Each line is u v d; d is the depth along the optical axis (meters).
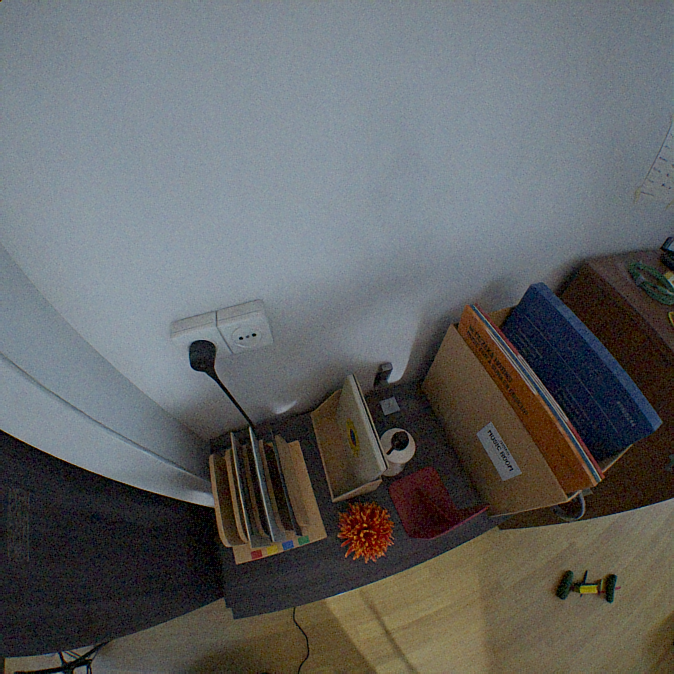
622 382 0.311
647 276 0.470
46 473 0.315
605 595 0.782
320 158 0.242
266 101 0.187
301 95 0.191
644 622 0.618
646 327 0.381
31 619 0.159
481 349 0.416
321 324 0.441
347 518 0.474
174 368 0.409
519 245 0.431
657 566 0.780
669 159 0.325
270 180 0.245
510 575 0.935
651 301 0.414
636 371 0.419
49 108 0.117
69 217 0.192
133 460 0.391
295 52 0.161
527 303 0.461
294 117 0.205
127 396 0.376
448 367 0.527
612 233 0.485
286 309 0.391
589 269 0.479
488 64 0.193
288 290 0.364
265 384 0.528
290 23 0.142
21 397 0.204
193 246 0.271
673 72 0.163
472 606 0.876
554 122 0.254
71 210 0.188
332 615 0.889
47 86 0.103
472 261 0.430
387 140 0.244
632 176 0.353
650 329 0.373
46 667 0.476
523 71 0.199
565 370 0.410
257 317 0.341
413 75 0.196
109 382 0.339
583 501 0.563
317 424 0.624
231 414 0.580
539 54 0.182
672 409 0.345
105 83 0.127
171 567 0.554
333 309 0.422
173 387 0.445
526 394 0.336
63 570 0.264
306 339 0.459
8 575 0.165
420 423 0.625
